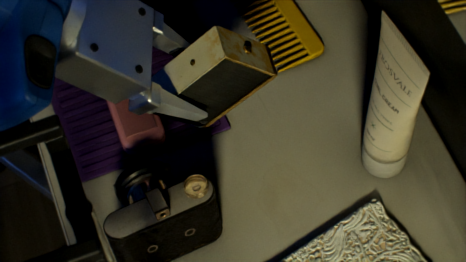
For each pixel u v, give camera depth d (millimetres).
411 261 698
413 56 618
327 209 738
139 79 613
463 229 723
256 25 841
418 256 703
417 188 744
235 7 853
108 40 600
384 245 708
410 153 762
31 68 522
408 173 752
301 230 730
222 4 856
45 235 1686
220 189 753
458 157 748
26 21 525
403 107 656
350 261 701
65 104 799
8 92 525
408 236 722
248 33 836
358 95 795
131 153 761
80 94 805
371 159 734
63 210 748
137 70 612
